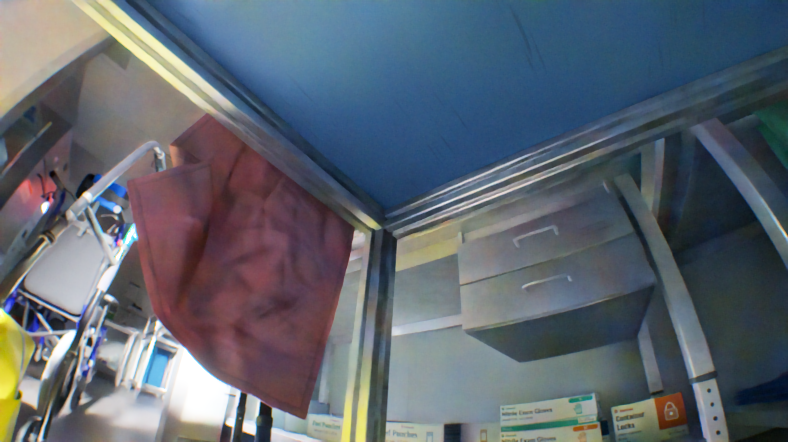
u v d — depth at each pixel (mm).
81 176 3273
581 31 242
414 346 1579
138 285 4062
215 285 290
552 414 557
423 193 461
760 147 461
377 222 468
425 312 1397
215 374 232
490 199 408
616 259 517
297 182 399
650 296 500
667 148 536
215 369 235
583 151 324
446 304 1305
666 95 269
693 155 475
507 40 264
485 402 1185
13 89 647
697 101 238
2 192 1136
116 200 1120
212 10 237
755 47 185
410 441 726
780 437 389
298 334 334
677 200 637
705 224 744
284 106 343
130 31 214
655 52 238
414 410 1362
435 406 1312
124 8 189
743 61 205
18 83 666
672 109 257
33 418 335
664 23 209
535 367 1140
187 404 1058
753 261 718
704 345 349
